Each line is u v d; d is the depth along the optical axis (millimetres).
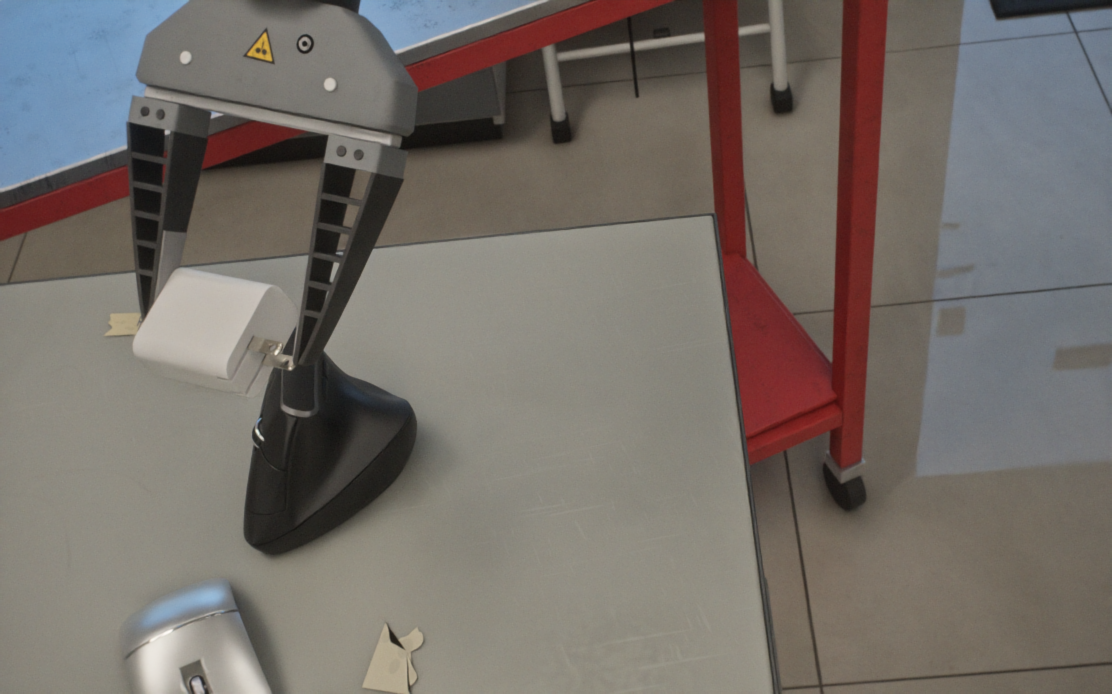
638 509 731
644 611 690
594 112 2437
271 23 589
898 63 2431
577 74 2517
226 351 593
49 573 748
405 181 2371
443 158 2401
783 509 1831
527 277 858
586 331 822
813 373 1694
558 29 1130
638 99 2447
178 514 765
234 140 1075
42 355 861
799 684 1660
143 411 820
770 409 1664
